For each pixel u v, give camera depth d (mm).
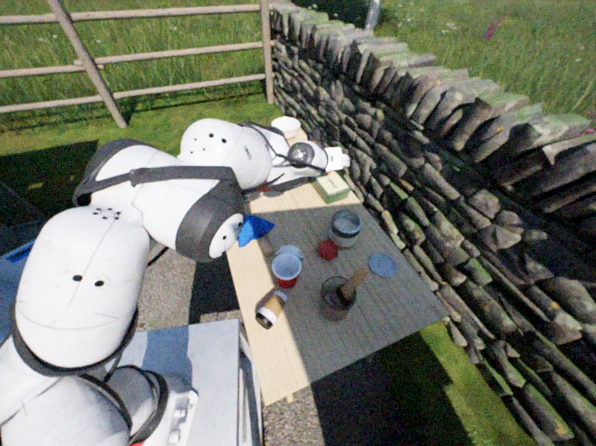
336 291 720
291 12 2432
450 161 1255
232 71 4086
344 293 685
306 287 799
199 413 583
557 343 975
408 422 1165
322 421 1166
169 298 1557
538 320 1059
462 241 1279
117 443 299
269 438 1125
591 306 864
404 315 742
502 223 1075
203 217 268
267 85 3232
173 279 1644
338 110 2045
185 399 581
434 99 1214
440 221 1349
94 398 310
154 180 274
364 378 1282
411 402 1215
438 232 1372
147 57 2612
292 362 657
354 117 1906
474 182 1152
